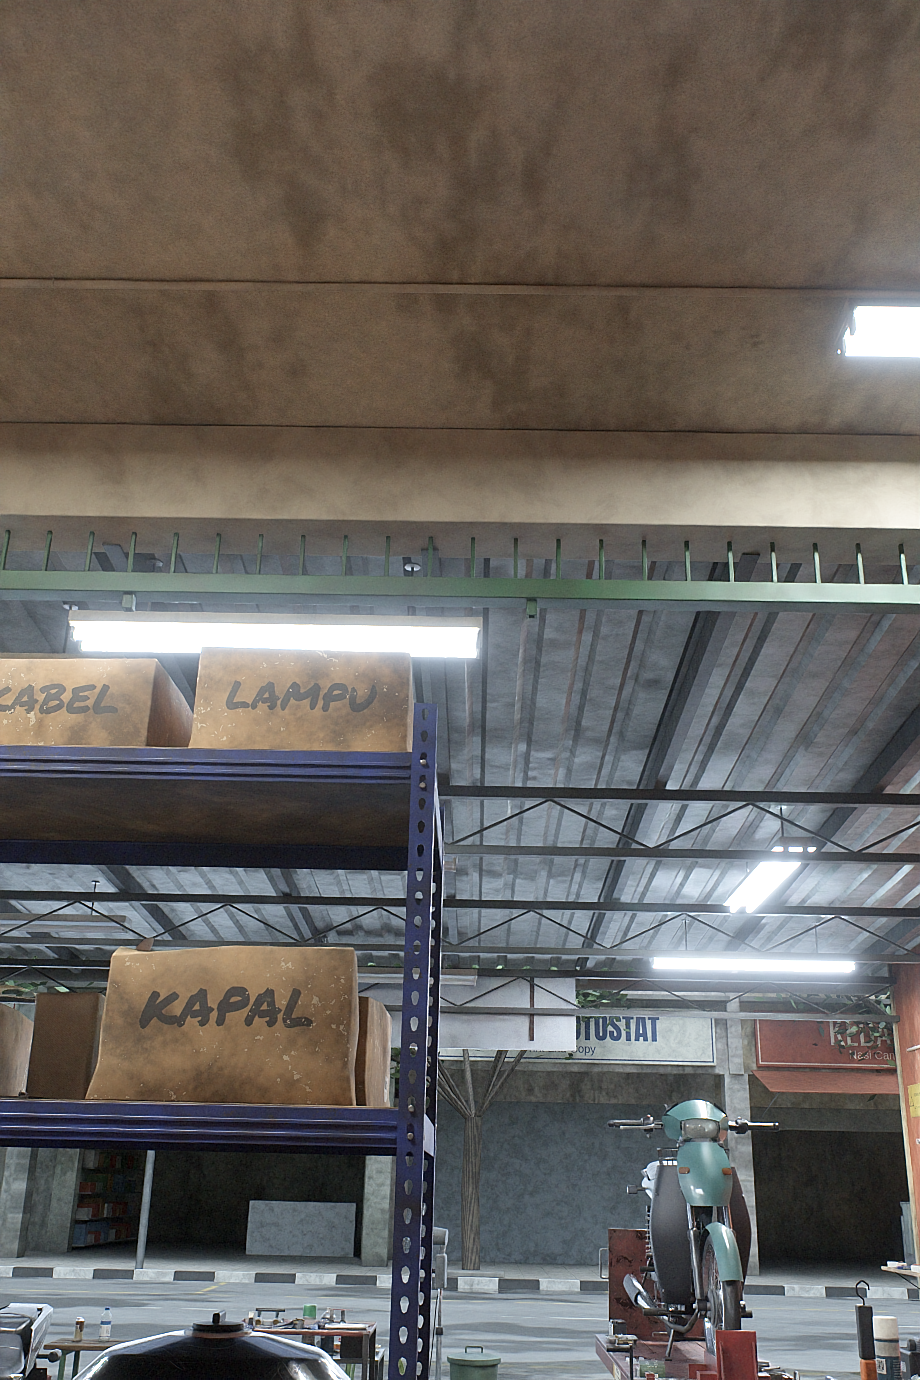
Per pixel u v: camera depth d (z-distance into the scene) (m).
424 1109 1.855
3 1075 2.233
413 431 3.583
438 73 2.444
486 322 3.145
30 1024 2.393
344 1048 1.929
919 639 4.348
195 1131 1.838
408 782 2.029
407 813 2.361
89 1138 1.837
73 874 7.245
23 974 9.252
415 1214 1.795
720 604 3.473
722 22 2.324
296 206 2.786
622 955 6.973
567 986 8.751
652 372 3.323
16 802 2.349
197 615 3.778
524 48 2.386
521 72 2.438
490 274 2.979
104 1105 1.854
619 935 8.335
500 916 7.873
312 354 3.282
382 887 7.331
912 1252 8.174
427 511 3.490
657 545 3.583
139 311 3.135
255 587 3.477
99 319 3.167
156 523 3.527
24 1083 2.364
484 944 8.535
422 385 3.399
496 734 5.140
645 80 2.449
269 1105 1.854
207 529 3.553
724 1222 5.361
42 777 2.199
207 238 2.886
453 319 3.137
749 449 3.554
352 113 2.540
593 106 2.510
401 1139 1.832
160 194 2.761
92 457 3.561
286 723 2.210
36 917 7.180
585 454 3.552
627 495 3.503
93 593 3.494
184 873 7.112
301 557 3.541
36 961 8.776
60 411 3.552
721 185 2.700
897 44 2.360
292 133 2.592
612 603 3.482
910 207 2.748
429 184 2.716
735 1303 4.720
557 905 7.076
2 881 7.351
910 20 2.311
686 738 5.134
